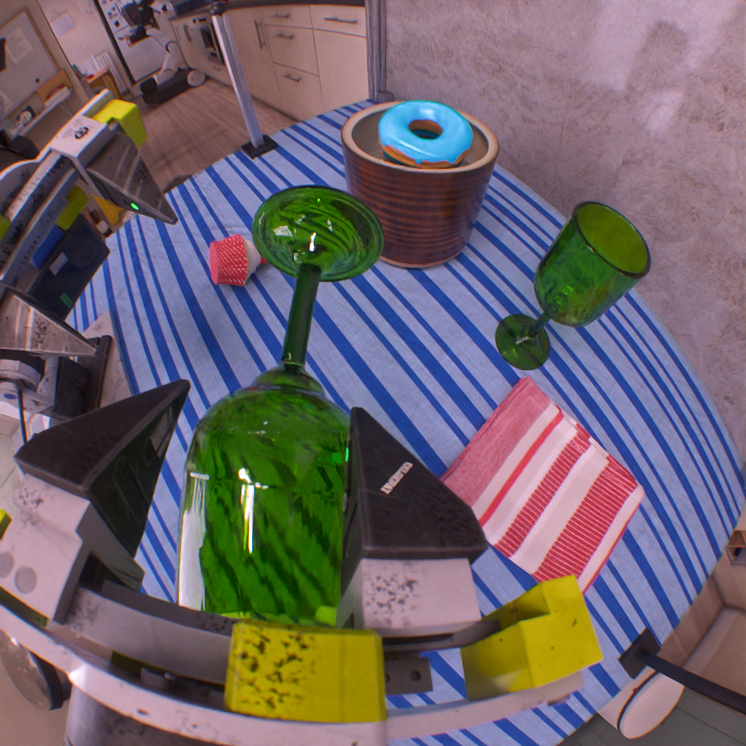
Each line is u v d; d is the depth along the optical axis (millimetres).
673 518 285
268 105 1822
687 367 353
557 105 305
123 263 437
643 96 192
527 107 347
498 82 348
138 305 404
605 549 272
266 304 394
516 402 326
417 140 239
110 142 93
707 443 313
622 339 369
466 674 55
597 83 230
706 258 253
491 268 405
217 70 1907
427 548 55
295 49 1097
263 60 1372
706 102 127
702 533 270
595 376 353
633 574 268
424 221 308
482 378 356
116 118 94
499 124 415
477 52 326
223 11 227
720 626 586
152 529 303
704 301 287
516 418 325
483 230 428
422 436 338
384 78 518
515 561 280
